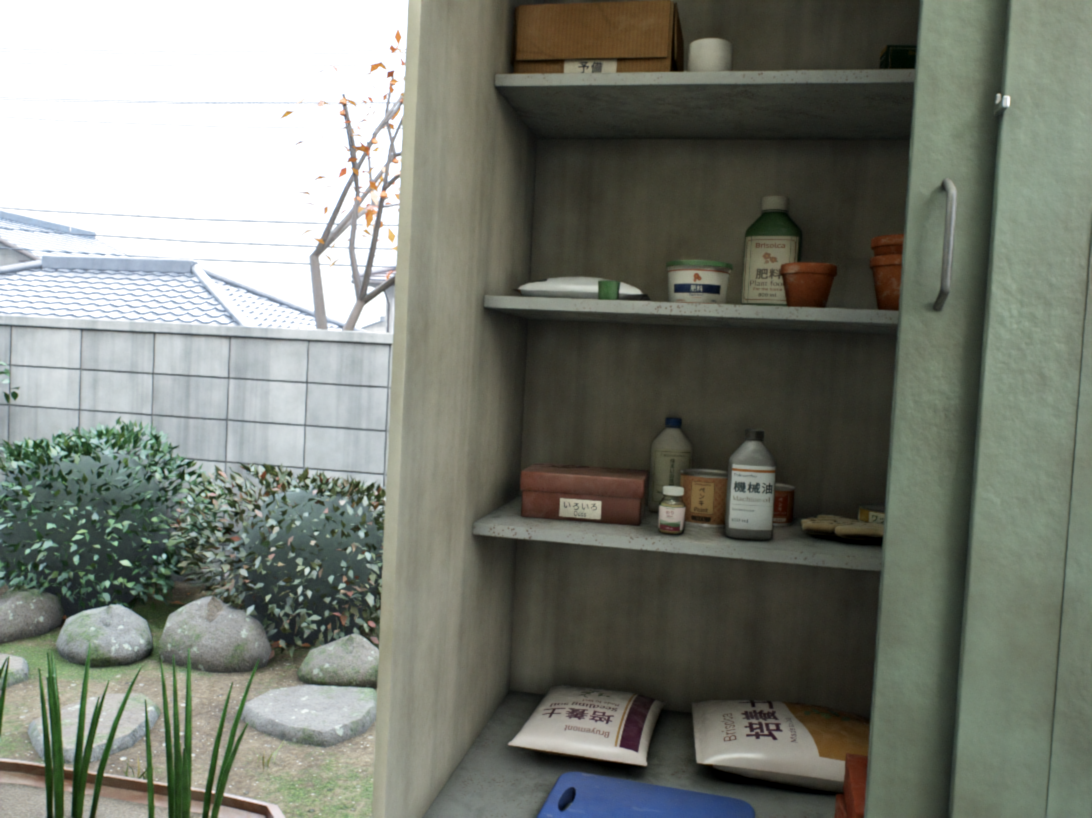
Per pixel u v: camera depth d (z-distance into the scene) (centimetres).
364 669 312.3
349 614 336.9
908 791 120.2
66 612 376.0
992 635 114.7
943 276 113.5
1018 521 113.7
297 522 328.9
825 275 163.6
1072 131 111.0
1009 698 114.6
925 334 117.9
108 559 371.0
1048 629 113.4
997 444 113.8
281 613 333.2
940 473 118.1
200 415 435.5
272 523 330.6
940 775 119.3
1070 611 112.7
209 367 433.7
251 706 282.4
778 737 167.8
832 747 165.8
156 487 403.8
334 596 347.1
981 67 115.5
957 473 117.7
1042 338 112.4
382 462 417.9
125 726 264.2
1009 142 112.4
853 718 180.2
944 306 117.3
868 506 184.1
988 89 115.4
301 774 247.2
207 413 434.7
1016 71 112.0
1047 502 112.9
